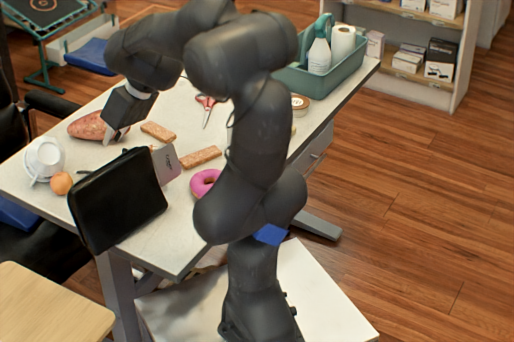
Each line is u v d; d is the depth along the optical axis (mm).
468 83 3543
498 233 2643
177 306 1566
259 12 1151
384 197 2840
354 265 2517
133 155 1507
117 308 1877
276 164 1181
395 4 3264
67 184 1652
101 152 1821
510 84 3645
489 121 3326
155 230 1561
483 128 3272
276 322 1419
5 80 2132
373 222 2712
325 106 1997
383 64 3472
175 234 1549
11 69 3157
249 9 4484
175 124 1927
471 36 3239
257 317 1414
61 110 2126
